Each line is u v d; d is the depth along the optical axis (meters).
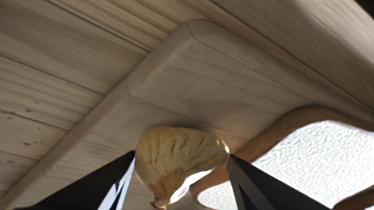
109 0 0.127
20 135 0.180
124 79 0.154
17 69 0.146
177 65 0.130
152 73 0.133
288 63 0.164
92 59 0.147
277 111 0.161
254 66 0.136
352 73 0.176
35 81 0.153
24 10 0.126
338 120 0.153
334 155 0.177
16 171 0.205
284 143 0.162
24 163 0.200
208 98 0.147
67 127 0.180
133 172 0.186
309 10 0.142
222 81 0.140
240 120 0.162
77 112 0.172
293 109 0.161
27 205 0.199
